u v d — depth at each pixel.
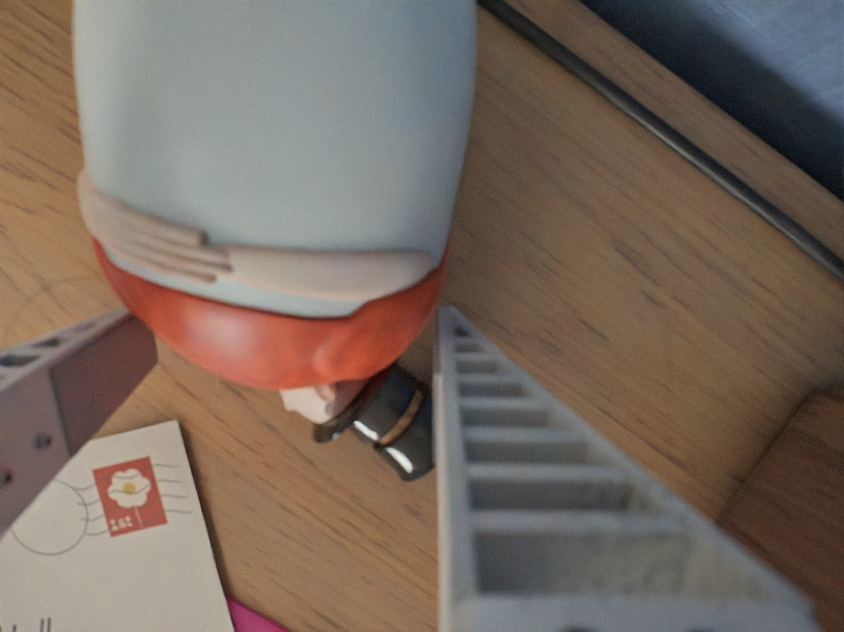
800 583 0.143
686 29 0.195
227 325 0.112
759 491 0.172
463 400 0.096
